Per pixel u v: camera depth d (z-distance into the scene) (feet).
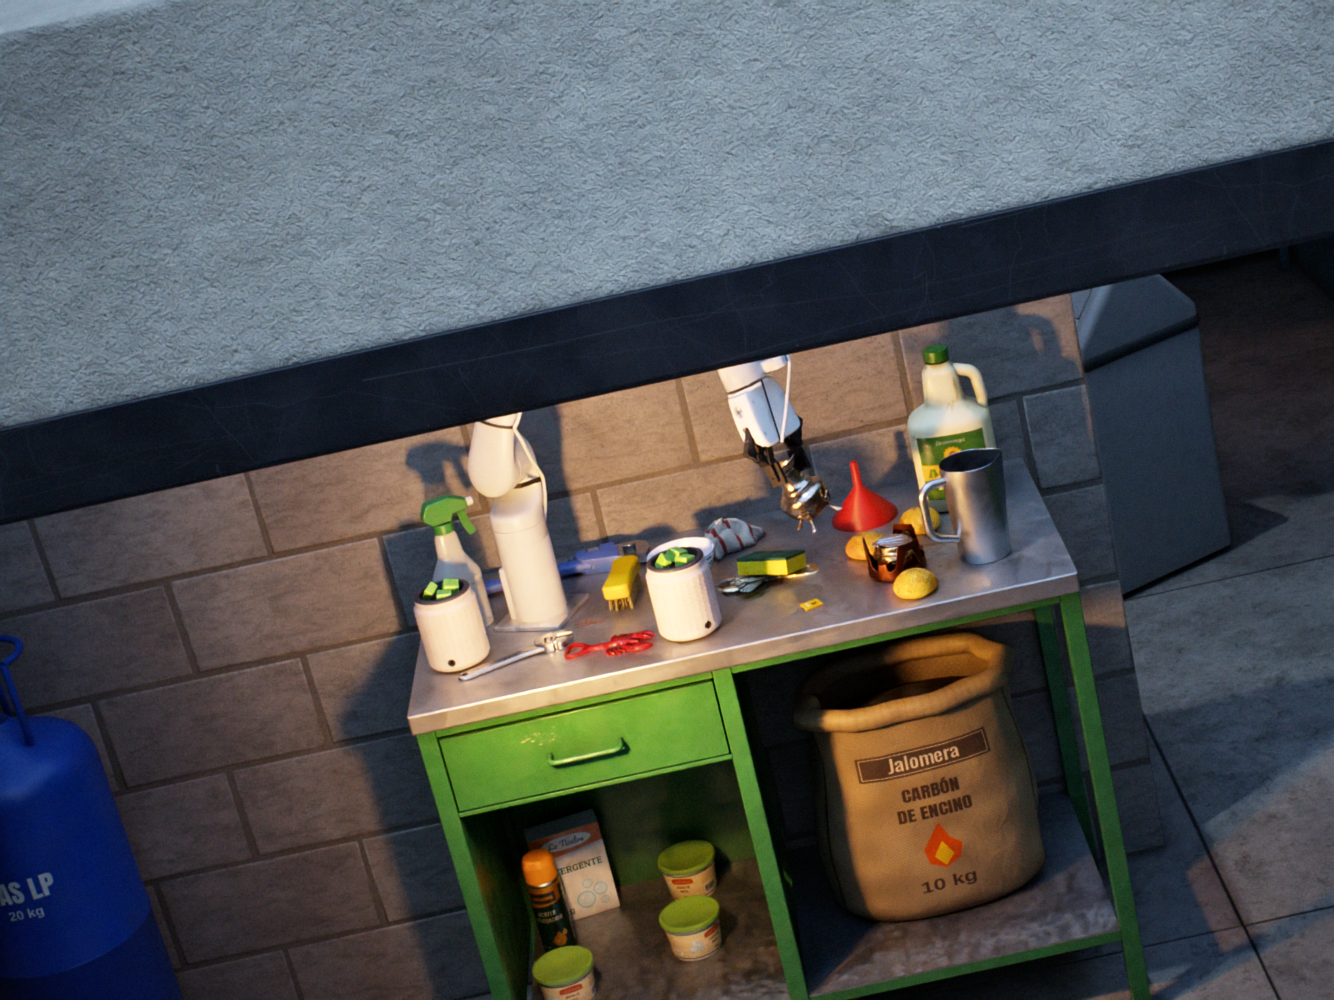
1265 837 15.381
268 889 15.162
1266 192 3.296
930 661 14.413
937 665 14.417
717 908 14.308
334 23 3.144
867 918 14.263
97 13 3.125
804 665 14.886
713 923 14.261
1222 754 16.474
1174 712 17.168
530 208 3.246
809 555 13.772
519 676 13.033
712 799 15.135
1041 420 14.437
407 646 14.660
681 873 14.819
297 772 14.901
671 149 3.232
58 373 3.280
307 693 14.722
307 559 14.422
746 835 15.239
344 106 3.182
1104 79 3.240
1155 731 16.966
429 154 3.212
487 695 12.888
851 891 14.176
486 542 14.464
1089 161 3.277
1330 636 17.762
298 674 14.674
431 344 3.288
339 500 14.306
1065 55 3.225
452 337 3.287
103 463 3.314
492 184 3.232
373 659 14.674
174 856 15.040
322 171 3.210
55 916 13.933
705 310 3.298
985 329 14.217
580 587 14.026
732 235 3.278
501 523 13.411
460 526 14.417
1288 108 3.271
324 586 14.488
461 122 3.200
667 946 14.511
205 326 3.272
